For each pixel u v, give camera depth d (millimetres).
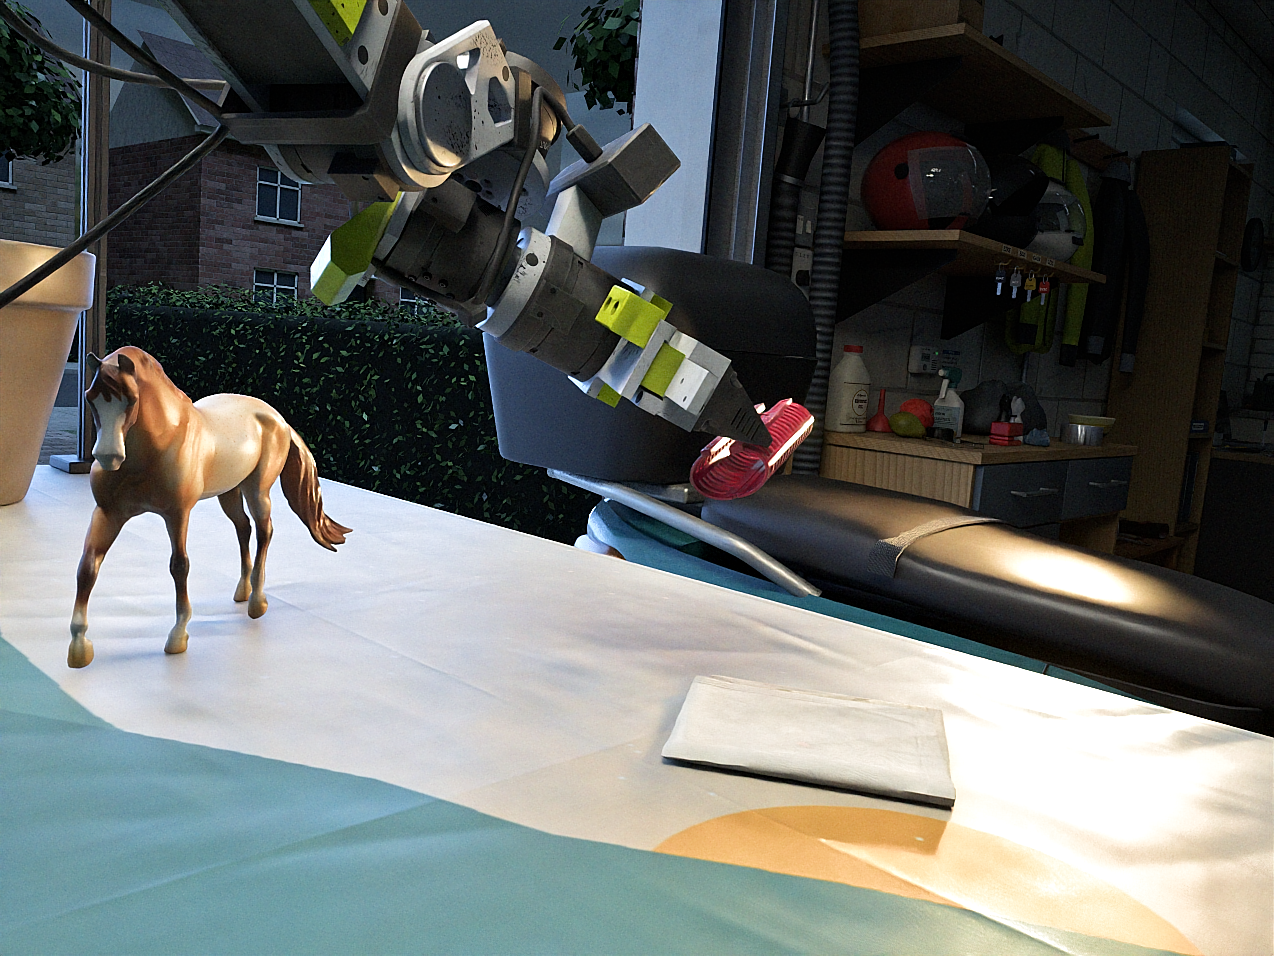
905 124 2698
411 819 371
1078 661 1213
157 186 419
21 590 623
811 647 639
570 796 401
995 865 372
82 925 292
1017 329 3172
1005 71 2392
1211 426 4131
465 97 446
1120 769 476
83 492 966
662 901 329
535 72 540
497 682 527
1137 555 3399
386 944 294
